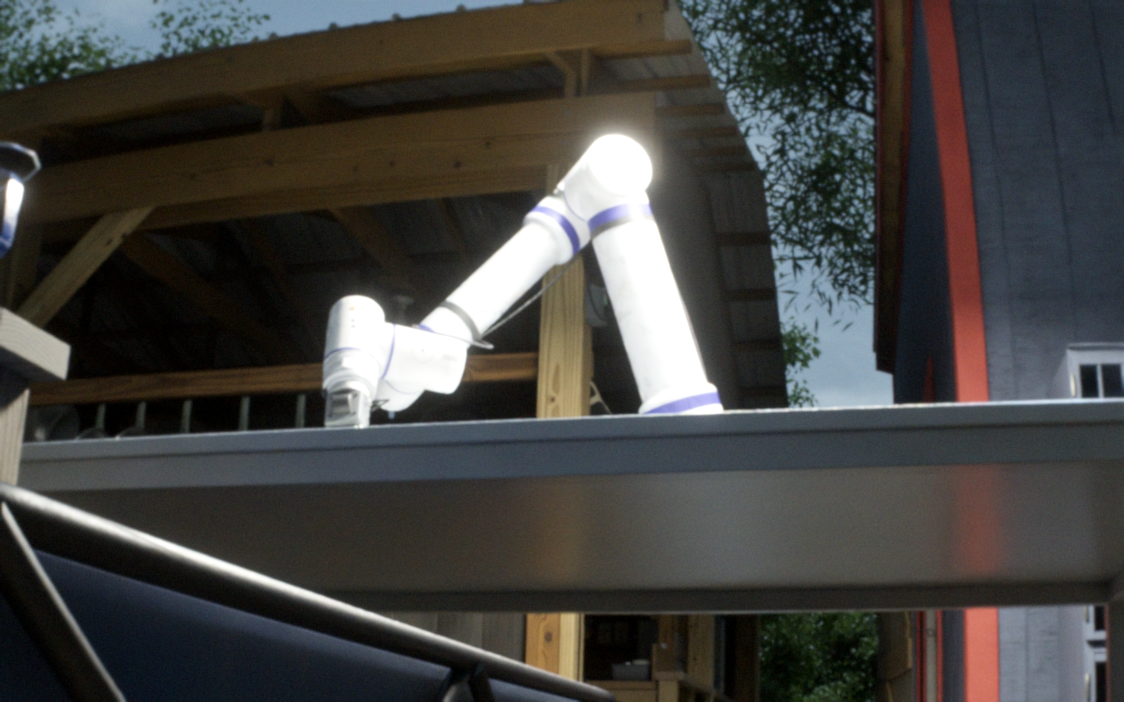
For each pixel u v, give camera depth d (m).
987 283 3.660
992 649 3.400
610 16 3.806
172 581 0.399
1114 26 3.753
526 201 8.049
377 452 1.484
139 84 4.184
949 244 3.695
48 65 15.762
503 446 1.445
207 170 4.391
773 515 1.812
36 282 9.555
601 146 2.435
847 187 18.027
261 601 0.459
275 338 7.001
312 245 8.927
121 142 5.379
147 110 4.899
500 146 4.134
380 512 1.878
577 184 2.487
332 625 0.524
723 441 1.382
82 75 4.281
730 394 8.960
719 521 1.866
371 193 4.411
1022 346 3.593
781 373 9.731
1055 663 3.367
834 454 1.347
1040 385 3.555
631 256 2.433
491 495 1.734
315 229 8.771
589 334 4.054
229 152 4.387
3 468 1.201
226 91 4.087
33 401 4.553
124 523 2.053
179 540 2.200
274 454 1.519
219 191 4.355
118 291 7.332
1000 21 3.846
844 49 12.507
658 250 2.459
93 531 0.350
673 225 6.289
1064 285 3.604
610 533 1.986
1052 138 3.716
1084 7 3.792
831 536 1.961
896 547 2.044
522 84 5.066
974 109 3.796
